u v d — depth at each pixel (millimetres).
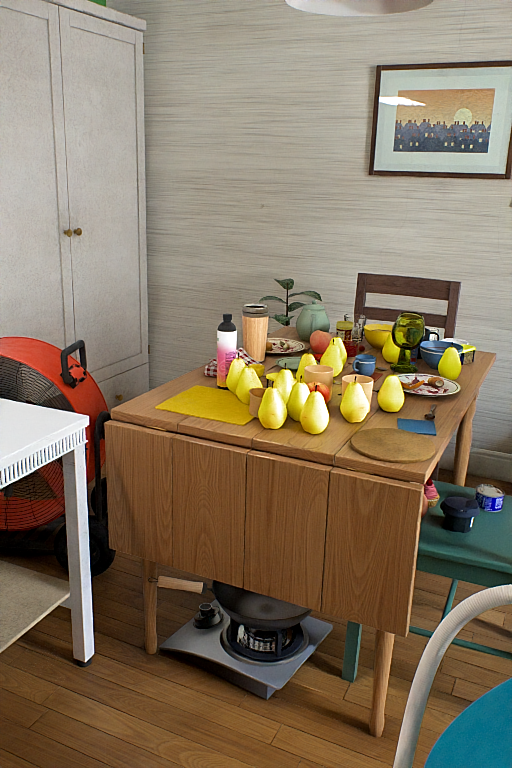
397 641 2093
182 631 2081
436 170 2988
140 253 3595
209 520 1690
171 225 3633
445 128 2930
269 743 1710
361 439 1593
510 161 2852
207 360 3749
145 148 3584
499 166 2878
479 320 3082
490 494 1926
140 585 2334
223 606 1856
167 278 3726
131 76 3324
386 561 1509
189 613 2195
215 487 1657
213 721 1773
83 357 2422
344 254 3271
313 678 1931
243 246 3486
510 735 928
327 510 1544
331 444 1585
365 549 1524
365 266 3243
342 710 1820
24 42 2699
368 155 3108
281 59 3167
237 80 3281
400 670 1972
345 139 3134
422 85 2926
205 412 1754
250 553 1662
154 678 1914
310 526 1570
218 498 1661
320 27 3058
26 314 2929
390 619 1541
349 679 1921
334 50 3057
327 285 3347
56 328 3111
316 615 2203
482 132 2873
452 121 2912
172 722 1766
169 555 1774
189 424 1683
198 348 3754
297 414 1697
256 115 3284
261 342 2213
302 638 1975
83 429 1705
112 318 3475
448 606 1918
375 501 1483
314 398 1621
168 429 1707
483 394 3158
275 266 3438
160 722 1765
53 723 1753
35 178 2858
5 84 2646
